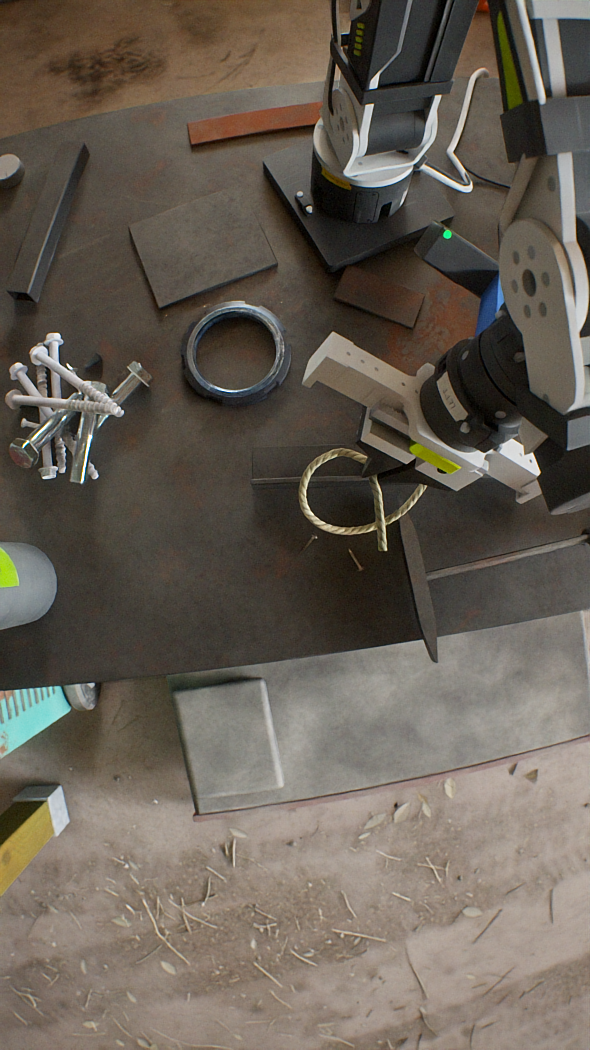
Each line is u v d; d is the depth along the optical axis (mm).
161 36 1436
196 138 524
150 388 518
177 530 513
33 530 513
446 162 528
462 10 261
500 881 1336
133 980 1325
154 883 1338
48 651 509
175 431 517
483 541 512
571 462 258
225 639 509
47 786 1342
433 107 356
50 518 514
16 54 1438
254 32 1436
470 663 1263
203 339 520
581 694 1259
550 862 1337
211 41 1434
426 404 342
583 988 1318
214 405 517
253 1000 1321
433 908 1333
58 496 515
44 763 1351
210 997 1323
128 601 511
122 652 509
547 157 183
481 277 346
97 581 511
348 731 1258
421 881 1337
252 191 526
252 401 507
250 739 1228
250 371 519
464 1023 1316
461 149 529
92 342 520
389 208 495
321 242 508
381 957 1328
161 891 1337
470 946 1328
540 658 1263
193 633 509
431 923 1332
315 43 1433
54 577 507
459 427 324
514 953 1326
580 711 1257
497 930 1329
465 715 1258
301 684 1262
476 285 349
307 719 1259
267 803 1252
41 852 1341
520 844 1340
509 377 288
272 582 511
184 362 519
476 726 1257
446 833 1342
